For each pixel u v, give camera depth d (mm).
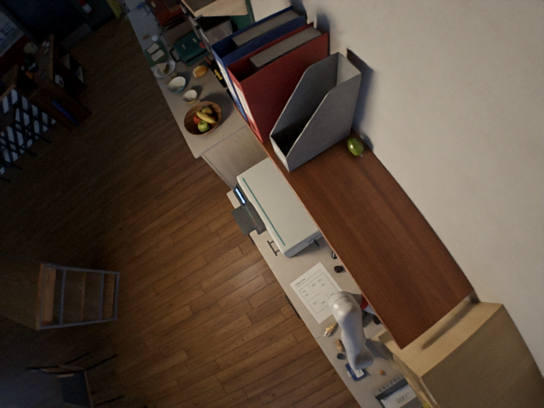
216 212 2497
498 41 275
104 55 3617
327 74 692
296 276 1465
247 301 2205
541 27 205
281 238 1244
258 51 664
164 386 2019
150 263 2417
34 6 2901
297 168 879
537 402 442
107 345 2192
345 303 819
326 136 801
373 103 690
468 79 366
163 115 2968
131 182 2735
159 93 3099
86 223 2657
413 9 376
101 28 3959
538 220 359
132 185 2721
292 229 1251
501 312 557
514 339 525
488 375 508
